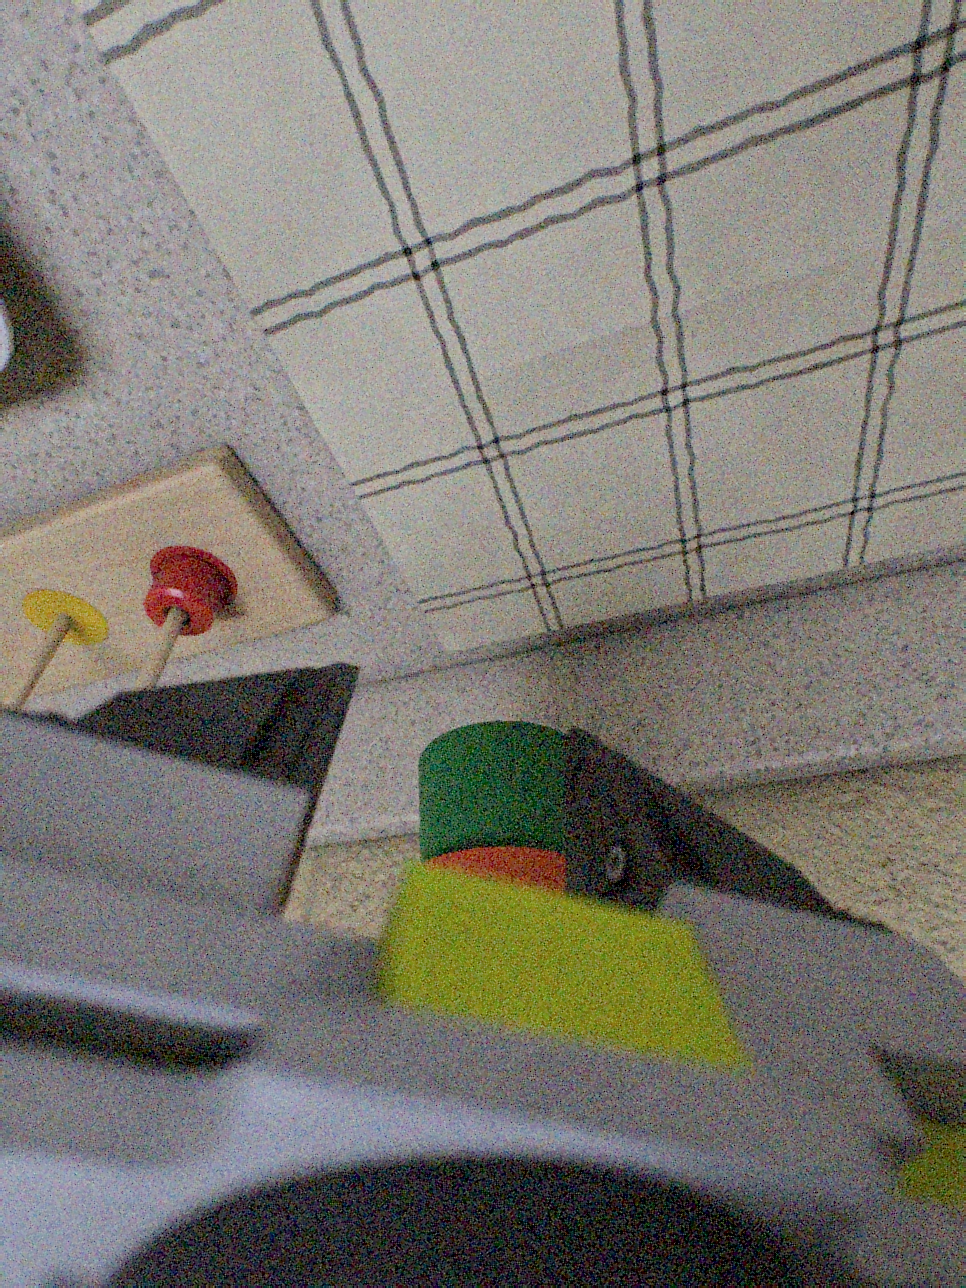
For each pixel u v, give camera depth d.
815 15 0.167
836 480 0.277
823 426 0.257
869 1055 0.065
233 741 0.086
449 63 0.176
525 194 0.199
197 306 0.227
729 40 0.171
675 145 0.189
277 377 0.247
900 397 0.248
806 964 0.077
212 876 0.060
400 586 0.334
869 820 0.267
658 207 0.201
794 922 0.084
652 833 0.111
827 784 0.282
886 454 0.267
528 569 0.322
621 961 0.052
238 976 0.051
